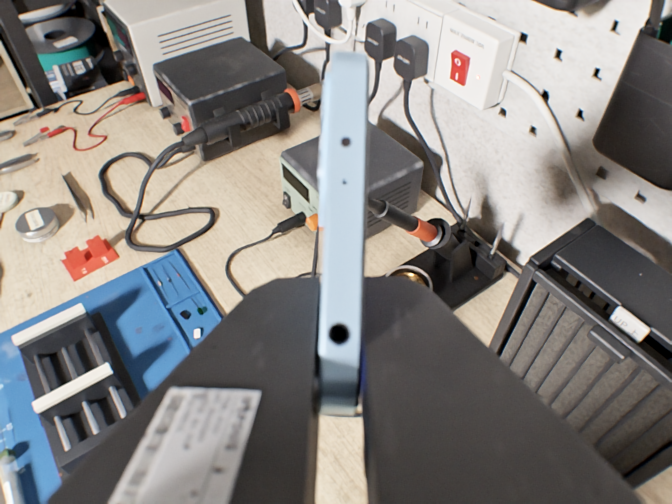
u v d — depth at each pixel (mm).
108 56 1267
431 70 520
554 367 409
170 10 764
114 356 512
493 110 517
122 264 611
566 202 517
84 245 633
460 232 589
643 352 318
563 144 449
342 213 92
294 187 610
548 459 67
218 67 721
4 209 674
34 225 632
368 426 80
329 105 98
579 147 451
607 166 435
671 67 288
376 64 567
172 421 74
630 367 340
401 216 426
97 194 699
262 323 97
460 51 475
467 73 479
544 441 70
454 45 478
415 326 95
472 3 477
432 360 86
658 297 345
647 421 348
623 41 375
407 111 566
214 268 606
